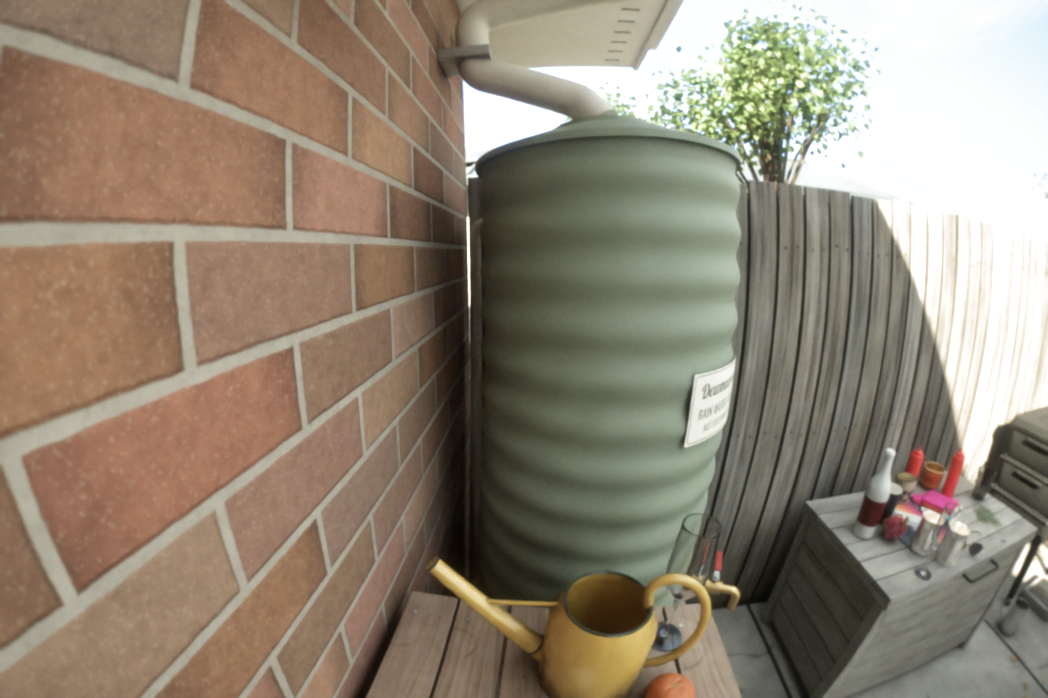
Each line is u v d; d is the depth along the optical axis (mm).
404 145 603
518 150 597
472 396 1117
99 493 143
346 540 411
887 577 507
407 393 637
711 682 320
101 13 124
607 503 576
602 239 531
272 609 267
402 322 611
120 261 165
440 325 856
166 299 197
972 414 742
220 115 226
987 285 677
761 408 1053
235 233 253
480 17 777
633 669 316
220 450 236
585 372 565
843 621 586
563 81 732
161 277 192
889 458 651
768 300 994
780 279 979
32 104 104
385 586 522
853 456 953
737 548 1108
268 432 290
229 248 248
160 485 183
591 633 329
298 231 332
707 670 341
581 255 552
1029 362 578
